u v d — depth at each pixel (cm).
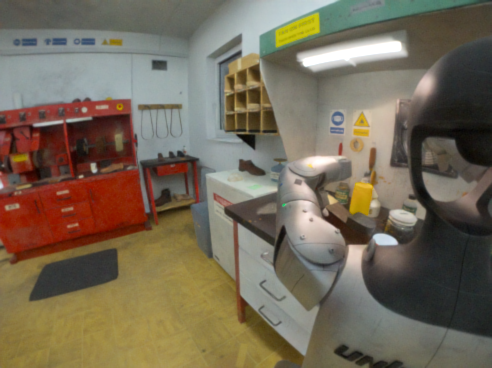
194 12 174.3
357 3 36.2
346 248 20.0
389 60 55.7
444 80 7.3
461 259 8.8
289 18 106.6
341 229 56.2
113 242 194.3
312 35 50.3
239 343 97.4
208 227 170.2
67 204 156.5
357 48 46.3
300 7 97.3
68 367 62.1
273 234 63.3
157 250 188.7
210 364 82.8
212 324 110.3
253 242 79.1
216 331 105.2
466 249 8.8
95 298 115.4
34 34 123.2
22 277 112.5
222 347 94.1
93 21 147.3
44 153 163.4
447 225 10.0
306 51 59.9
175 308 120.6
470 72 5.7
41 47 133.3
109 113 181.3
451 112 7.1
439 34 30.6
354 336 11.8
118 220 196.9
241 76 125.6
